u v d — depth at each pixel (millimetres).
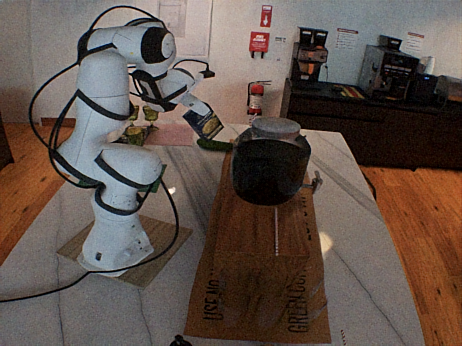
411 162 3410
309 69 2952
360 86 3375
